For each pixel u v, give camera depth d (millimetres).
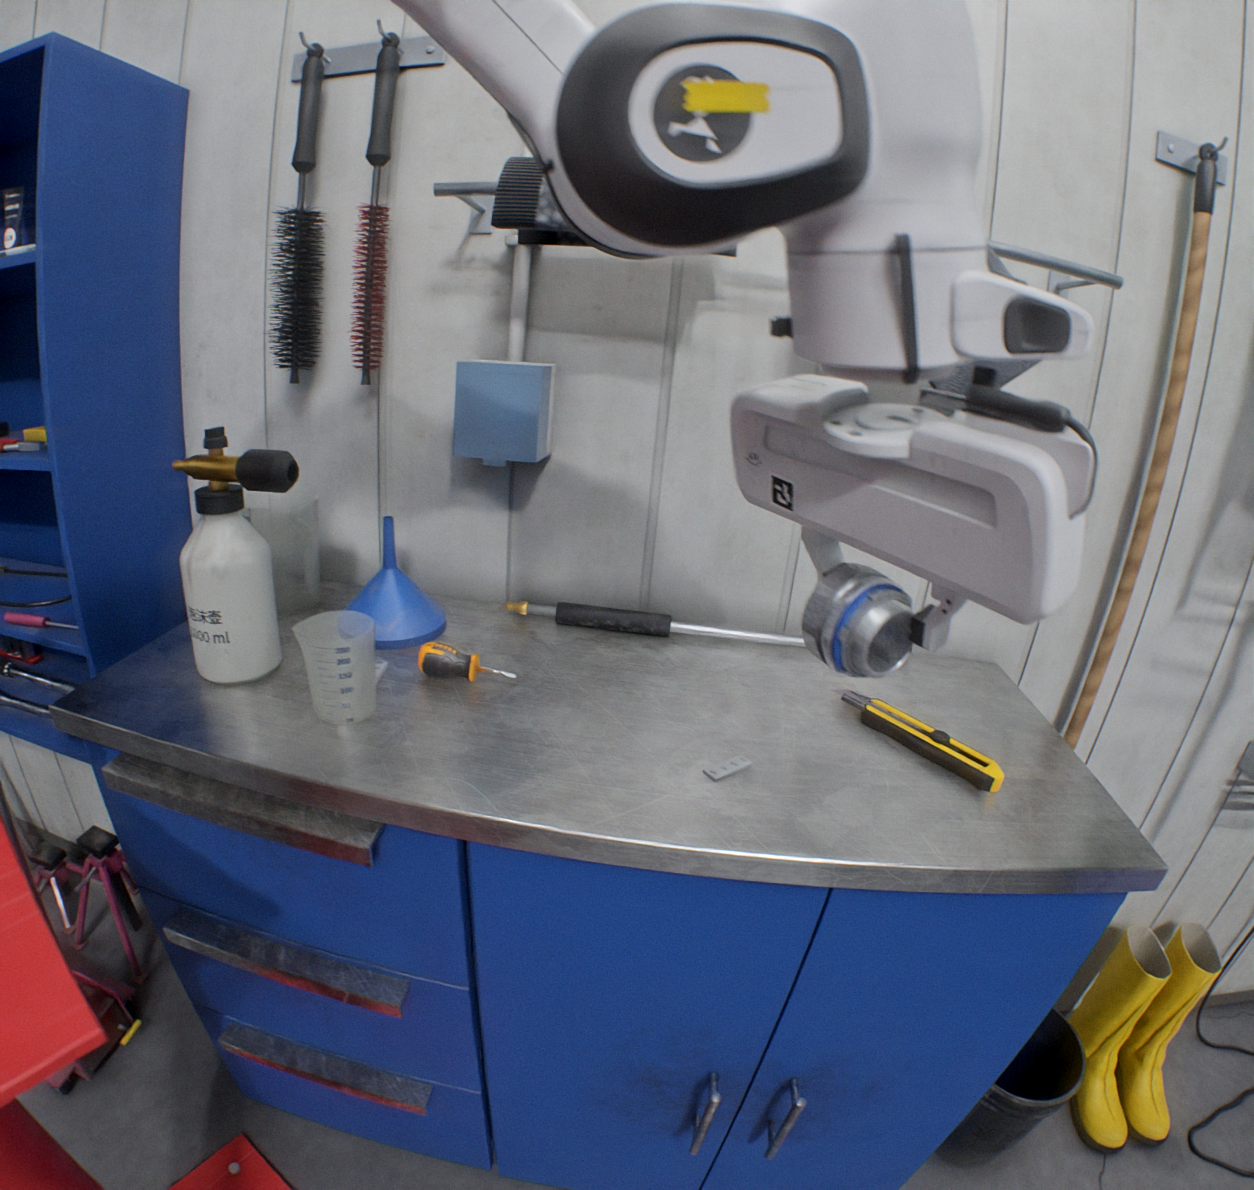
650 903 516
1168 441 669
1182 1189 712
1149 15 514
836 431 283
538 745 583
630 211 196
